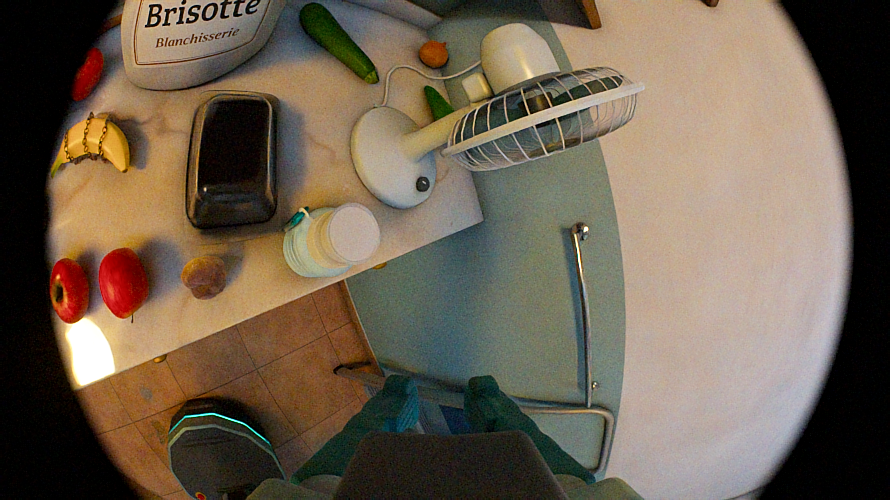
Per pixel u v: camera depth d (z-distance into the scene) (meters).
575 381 0.556
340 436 0.073
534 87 0.256
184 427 0.338
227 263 0.215
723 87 0.210
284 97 0.280
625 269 0.436
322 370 1.050
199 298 0.172
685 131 0.297
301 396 0.931
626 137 0.376
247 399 0.729
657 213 0.373
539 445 0.070
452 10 0.496
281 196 0.276
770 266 0.204
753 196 0.223
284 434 0.798
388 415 0.094
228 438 0.456
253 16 0.141
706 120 0.260
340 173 0.346
